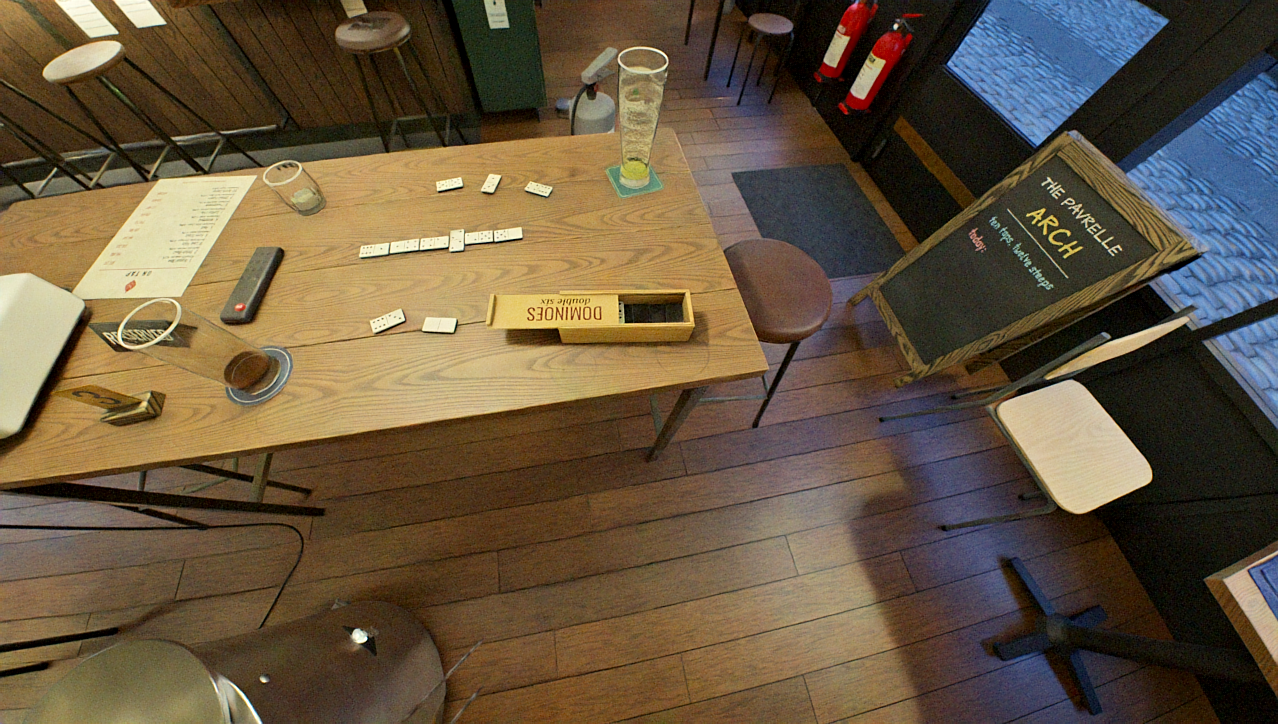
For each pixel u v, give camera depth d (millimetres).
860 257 1941
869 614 1201
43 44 1585
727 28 3177
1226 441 1018
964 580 1251
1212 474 1052
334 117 2180
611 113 1504
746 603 1212
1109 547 1302
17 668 975
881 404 1558
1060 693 1097
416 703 868
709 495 1371
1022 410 1085
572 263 601
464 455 1416
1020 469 1437
